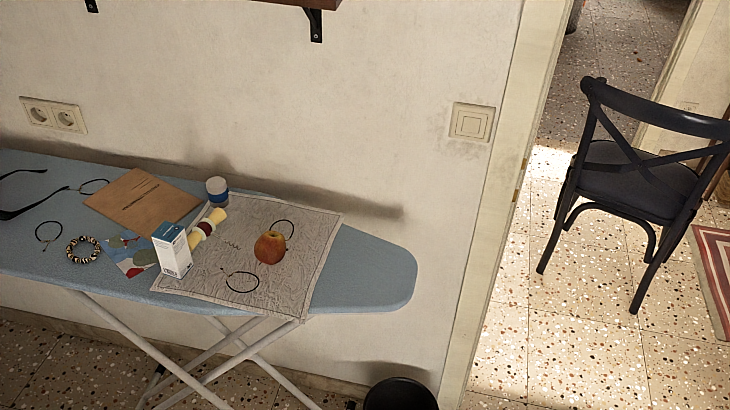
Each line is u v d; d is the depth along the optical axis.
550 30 0.968
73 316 1.975
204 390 1.430
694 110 2.674
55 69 1.277
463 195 1.255
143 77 1.237
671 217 1.924
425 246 1.382
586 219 2.558
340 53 1.096
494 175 1.187
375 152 1.231
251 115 1.240
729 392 1.945
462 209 1.281
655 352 2.054
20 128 1.425
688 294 2.256
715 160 1.697
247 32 1.110
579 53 3.719
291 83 1.164
